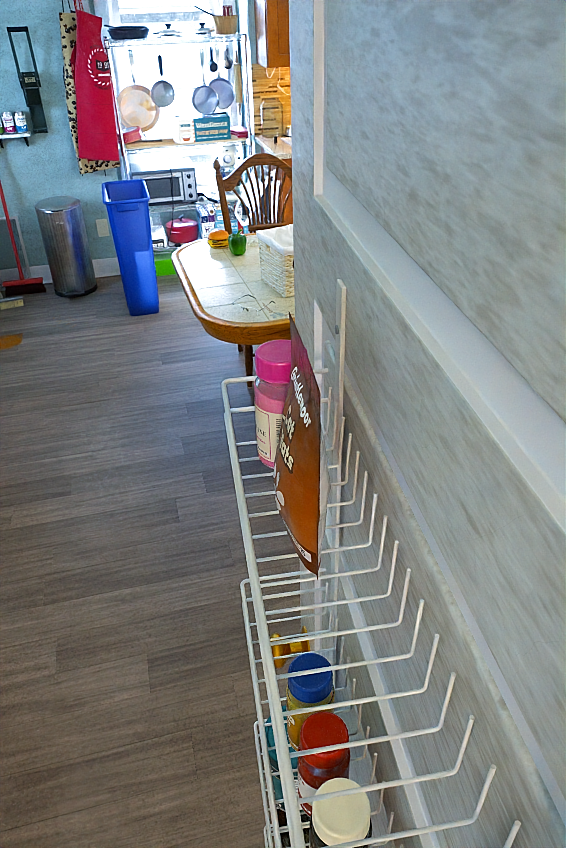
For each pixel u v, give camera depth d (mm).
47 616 2264
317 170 574
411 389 372
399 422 403
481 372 298
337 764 526
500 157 248
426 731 371
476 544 304
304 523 451
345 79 451
